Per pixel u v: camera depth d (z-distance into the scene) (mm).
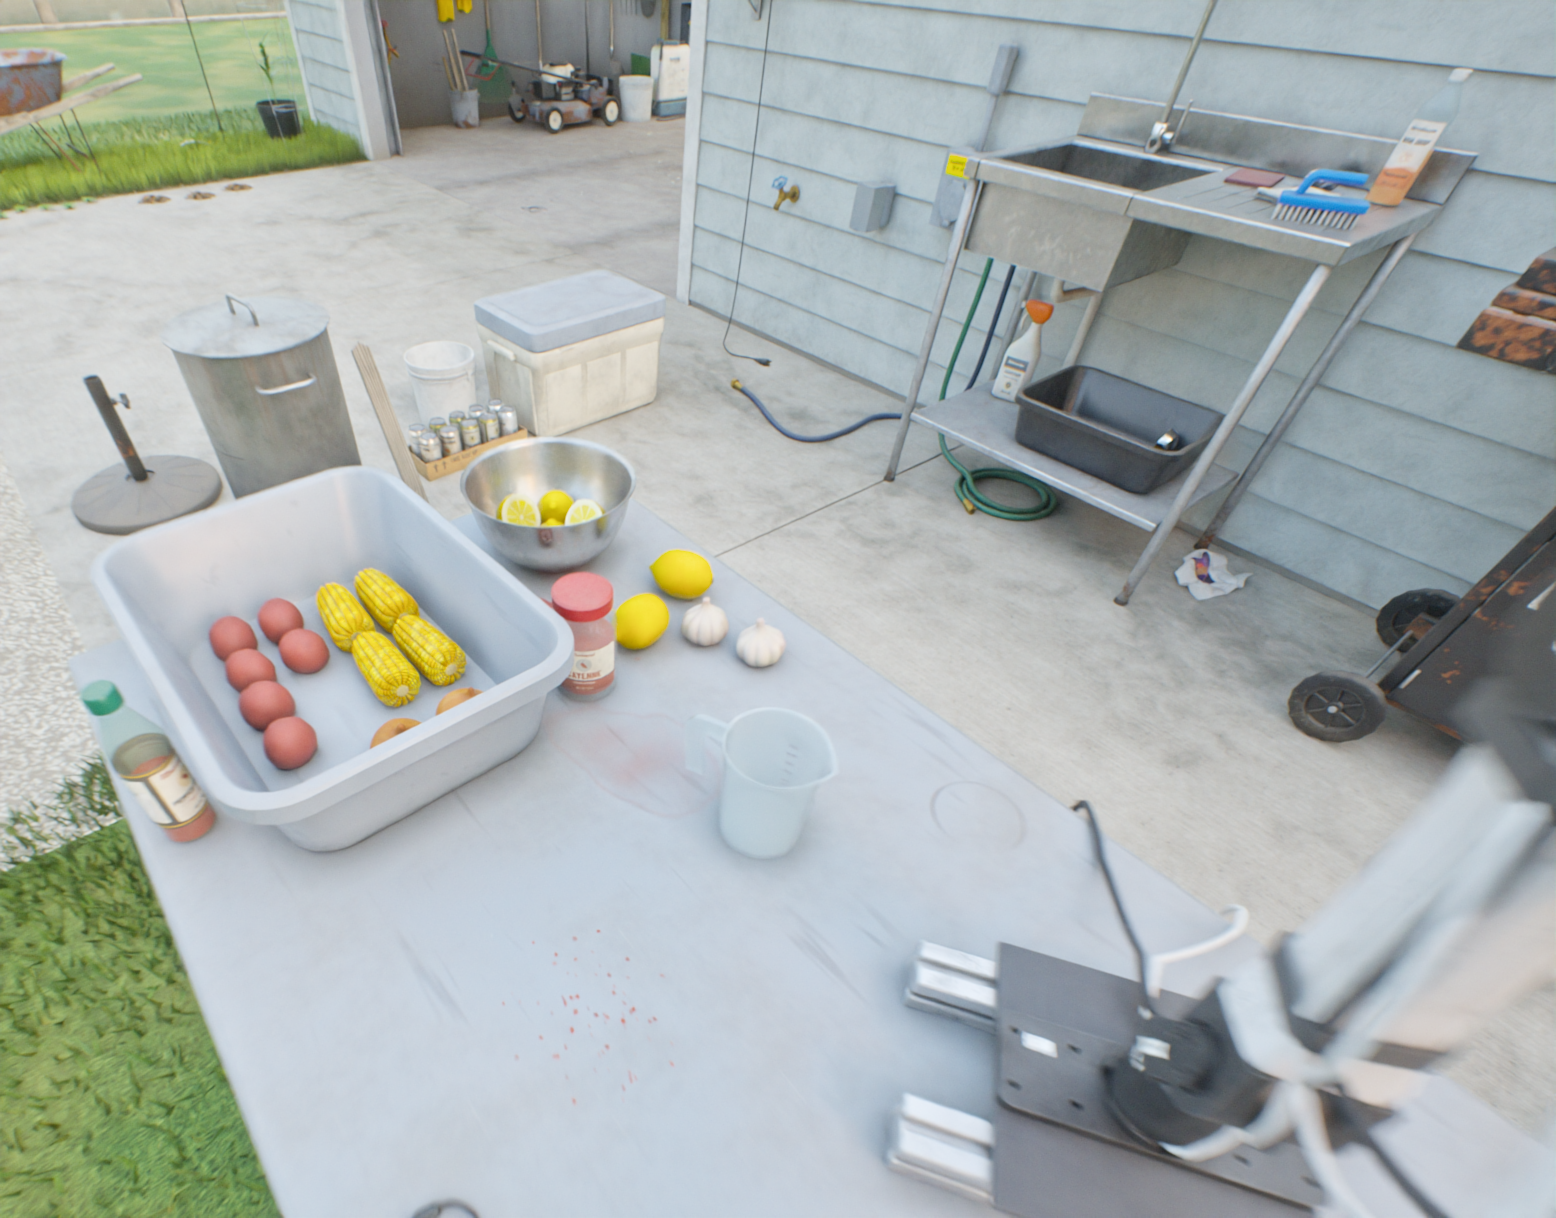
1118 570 2291
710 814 730
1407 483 1966
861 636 2075
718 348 3384
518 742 749
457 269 4057
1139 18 1983
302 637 824
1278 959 378
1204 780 1746
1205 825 1661
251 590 892
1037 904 668
